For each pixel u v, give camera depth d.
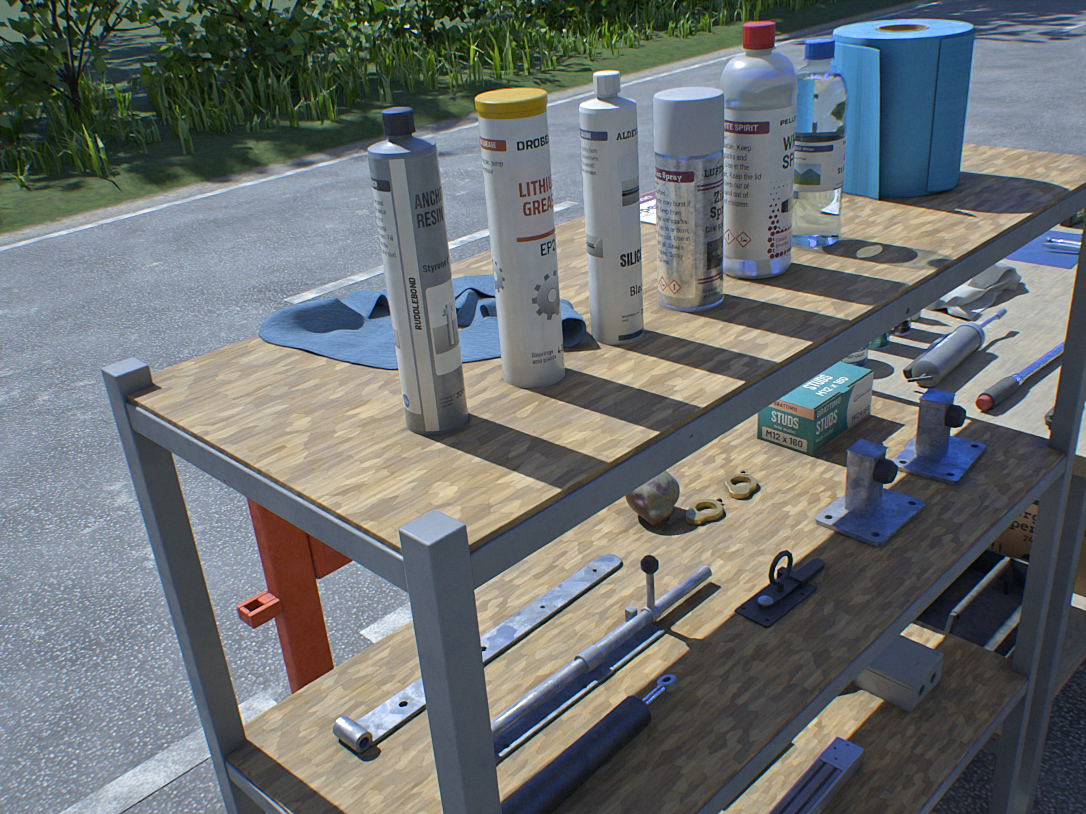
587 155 0.904
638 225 0.935
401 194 0.749
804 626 1.267
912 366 2.053
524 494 0.747
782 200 1.065
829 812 1.555
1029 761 2.108
